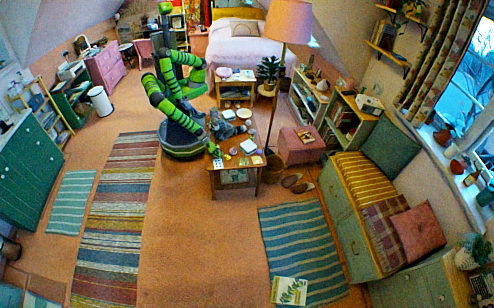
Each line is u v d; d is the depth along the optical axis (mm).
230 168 1309
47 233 1270
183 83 1642
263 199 1711
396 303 779
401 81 1120
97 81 2661
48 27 1366
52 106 1953
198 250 1378
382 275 863
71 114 2126
